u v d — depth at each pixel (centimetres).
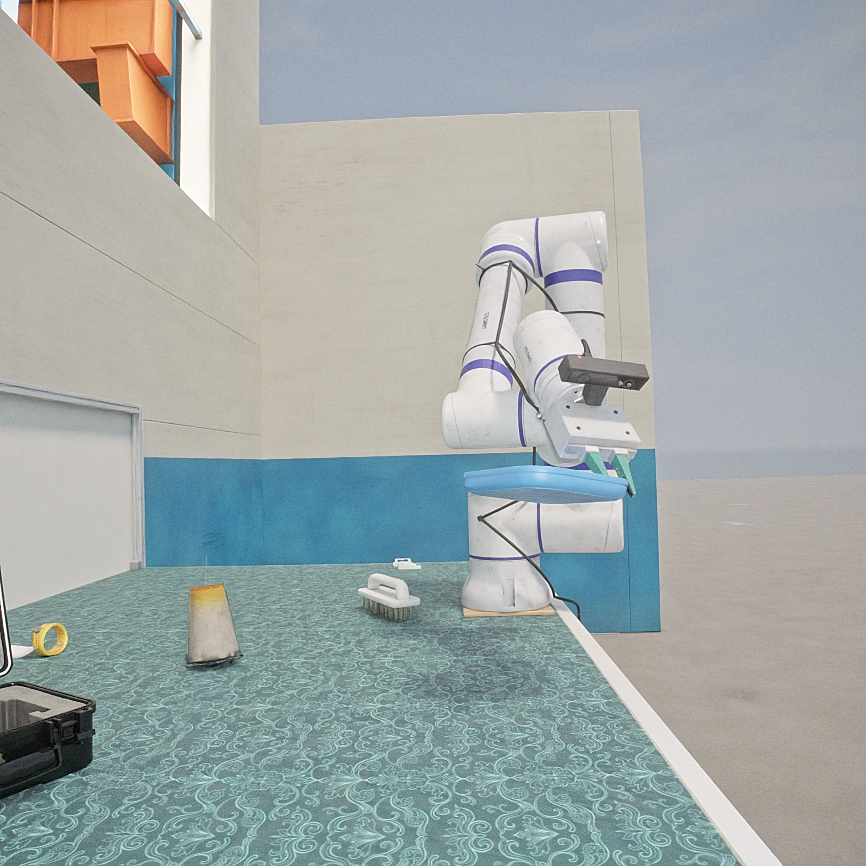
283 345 469.5
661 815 62.5
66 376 229.2
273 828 62.3
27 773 67.0
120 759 77.7
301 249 471.5
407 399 465.2
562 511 147.8
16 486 169.6
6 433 166.2
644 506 457.0
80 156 239.4
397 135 472.1
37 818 63.7
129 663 117.7
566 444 93.2
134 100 373.0
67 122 230.6
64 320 228.6
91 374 245.8
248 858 57.2
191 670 113.2
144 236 291.7
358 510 463.7
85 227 242.8
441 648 124.1
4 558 163.7
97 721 89.9
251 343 448.8
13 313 200.6
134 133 383.5
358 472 464.6
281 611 159.5
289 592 183.7
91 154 247.1
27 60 206.8
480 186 468.7
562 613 151.1
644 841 58.2
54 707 76.0
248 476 434.5
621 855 56.2
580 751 77.7
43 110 216.1
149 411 293.7
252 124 459.5
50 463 185.3
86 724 75.6
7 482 166.0
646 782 69.3
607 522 145.0
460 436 119.0
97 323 250.8
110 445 220.1
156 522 297.4
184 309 335.6
